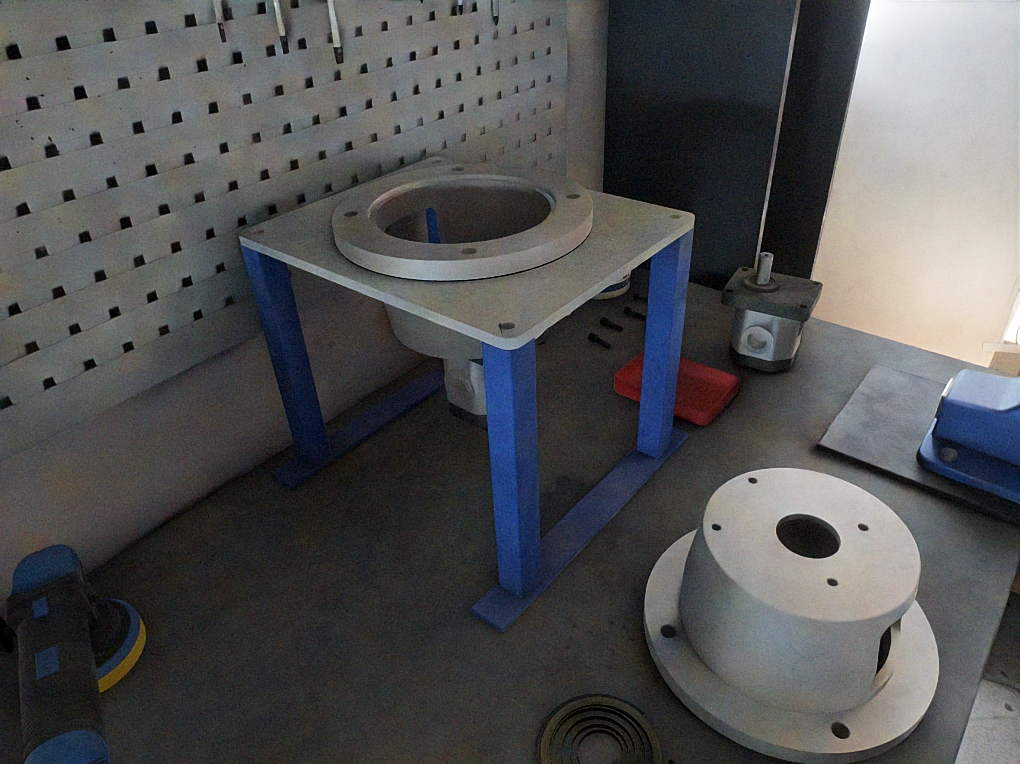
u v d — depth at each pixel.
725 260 1.231
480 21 0.916
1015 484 0.771
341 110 0.830
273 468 0.883
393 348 1.033
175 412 0.794
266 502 0.834
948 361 1.005
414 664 0.651
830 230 2.240
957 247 2.032
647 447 0.853
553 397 0.978
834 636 0.531
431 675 0.642
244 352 0.838
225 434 0.856
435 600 0.709
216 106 0.714
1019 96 1.782
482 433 0.921
